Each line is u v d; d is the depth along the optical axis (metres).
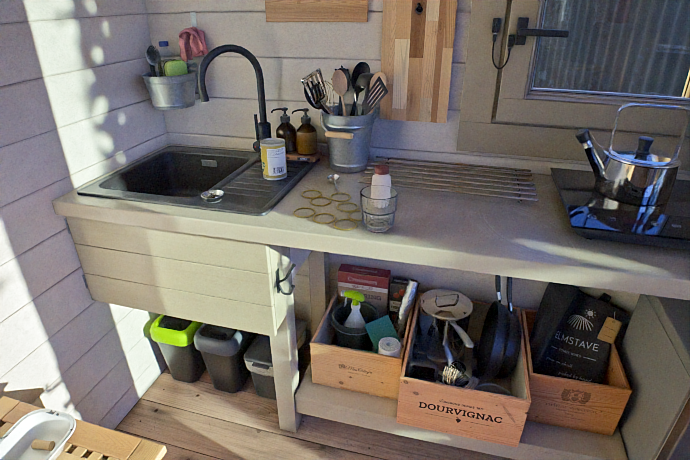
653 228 0.945
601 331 1.468
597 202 1.047
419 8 1.260
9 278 1.141
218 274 1.228
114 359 1.572
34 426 0.995
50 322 1.284
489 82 1.314
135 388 1.703
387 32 1.319
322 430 1.611
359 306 1.578
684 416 1.035
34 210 1.193
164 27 1.523
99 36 1.331
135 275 1.321
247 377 1.826
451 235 1.040
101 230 1.275
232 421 1.645
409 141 1.479
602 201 1.053
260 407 1.704
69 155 1.285
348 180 1.356
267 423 1.638
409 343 1.465
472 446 1.410
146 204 1.206
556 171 1.238
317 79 1.303
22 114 1.122
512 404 1.260
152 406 1.704
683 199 1.064
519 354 1.459
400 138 1.483
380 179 1.137
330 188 1.300
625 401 1.286
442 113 1.383
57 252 1.284
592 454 1.303
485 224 1.090
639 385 1.300
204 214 1.147
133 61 1.488
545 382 1.331
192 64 1.544
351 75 1.431
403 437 1.582
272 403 1.721
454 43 1.308
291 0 1.355
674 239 0.923
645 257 0.945
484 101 1.342
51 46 1.176
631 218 0.979
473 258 0.967
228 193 1.265
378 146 1.516
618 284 0.905
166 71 1.425
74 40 1.245
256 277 1.196
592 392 1.303
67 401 1.377
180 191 1.673
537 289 1.596
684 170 1.290
